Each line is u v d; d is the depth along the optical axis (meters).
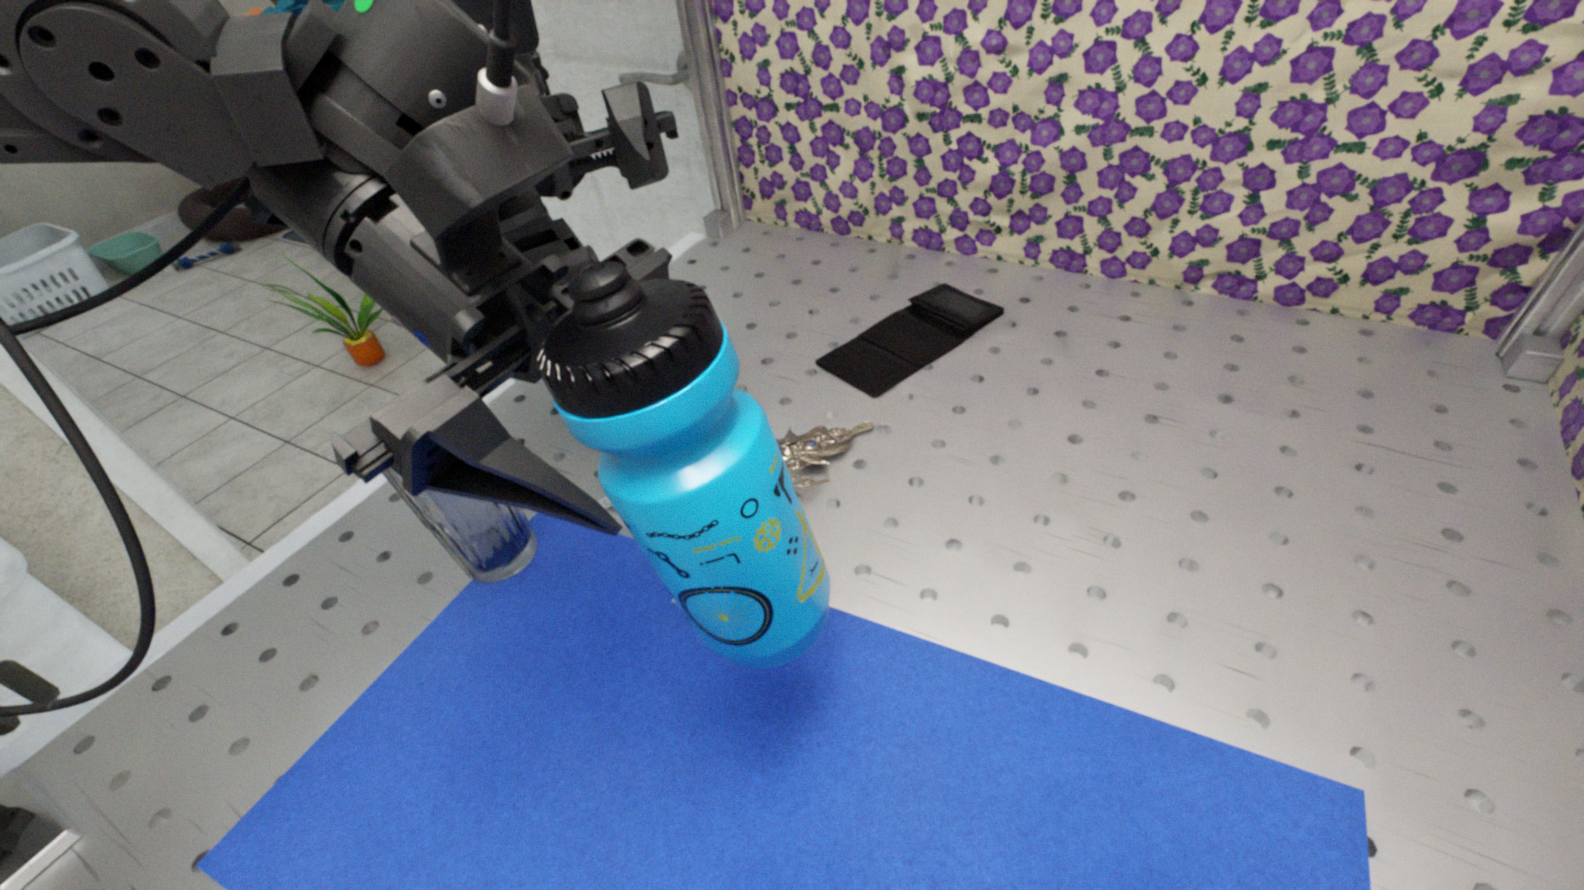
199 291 2.937
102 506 1.333
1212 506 0.526
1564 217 0.559
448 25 0.254
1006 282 0.784
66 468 1.273
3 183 2.918
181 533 1.448
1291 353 0.648
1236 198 0.661
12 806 0.430
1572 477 0.514
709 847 0.383
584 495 0.282
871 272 0.829
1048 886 0.355
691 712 0.442
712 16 0.792
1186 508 0.527
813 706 0.437
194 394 2.358
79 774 0.454
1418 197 0.595
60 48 0.212
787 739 0.423
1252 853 0.357
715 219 0.914
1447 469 0.531
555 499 0.279
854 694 0.440
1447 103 0.549
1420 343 0.641
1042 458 0.580
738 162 0.909
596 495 0.598
